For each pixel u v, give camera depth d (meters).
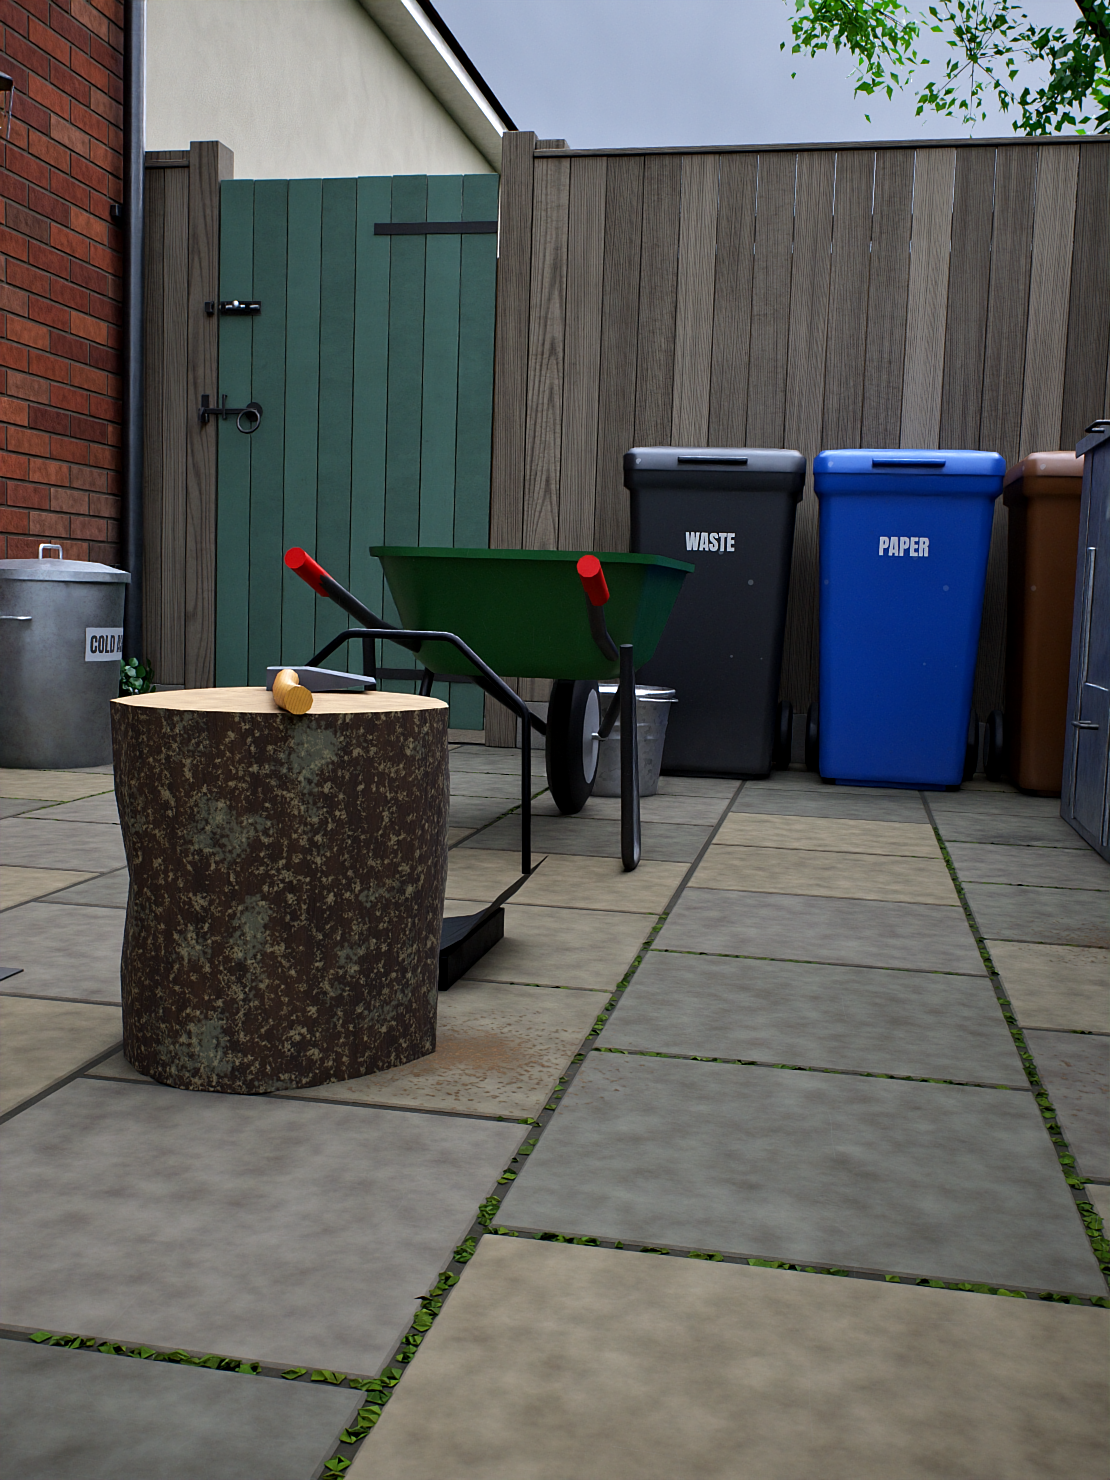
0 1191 1.144
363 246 4.573
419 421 4.588
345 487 4.656
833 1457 0.823
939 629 3.784
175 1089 1.388
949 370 4.260
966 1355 0.941
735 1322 0.974
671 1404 0.872
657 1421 0.853
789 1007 1.740
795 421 4.360
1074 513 3.673
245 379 4.690
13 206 4.005
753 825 3.162
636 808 2.666
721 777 3.989
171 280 4.710
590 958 1.947
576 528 4.519
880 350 4.294
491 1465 0.805
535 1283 1.020
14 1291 0.983
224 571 4.763
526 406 4.526
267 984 1.386
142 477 4.632
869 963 1.968
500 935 2.030
